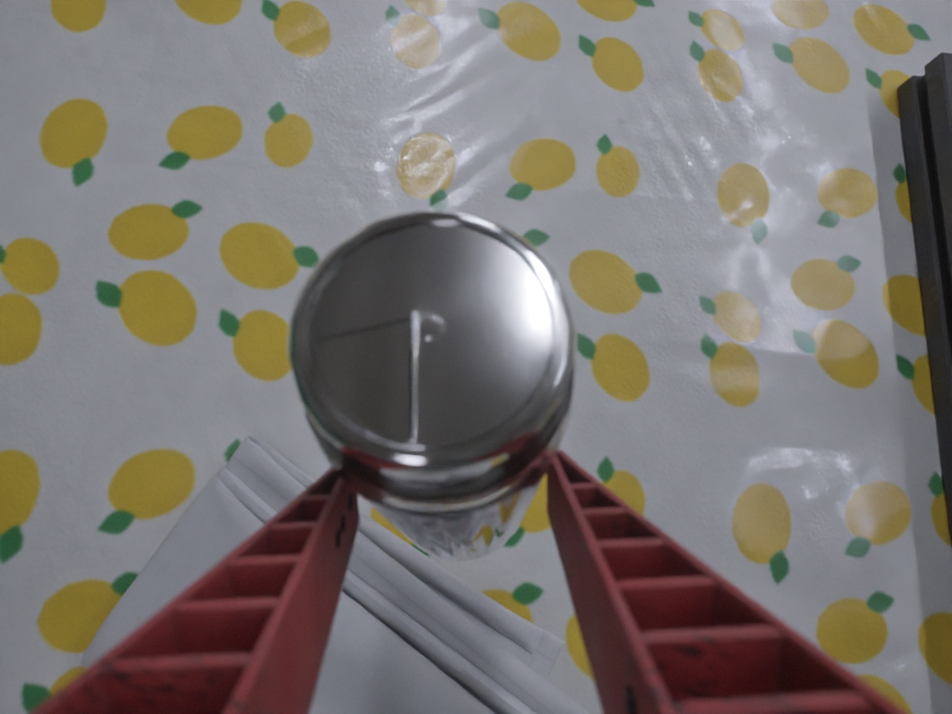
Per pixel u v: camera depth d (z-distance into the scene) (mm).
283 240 377
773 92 439
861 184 431
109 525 333
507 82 417
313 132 394
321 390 107
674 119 425
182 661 83
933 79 417
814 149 433
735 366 392
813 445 386
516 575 350
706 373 389
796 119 436
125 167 375
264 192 382
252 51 401
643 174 413
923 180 420
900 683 361
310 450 352
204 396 352
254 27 405
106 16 395
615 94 424
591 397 377
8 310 350
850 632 365
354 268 116
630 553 110
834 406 394
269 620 91
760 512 374
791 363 396
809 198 424
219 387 354
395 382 108
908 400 400
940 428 394
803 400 392
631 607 98
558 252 395
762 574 366
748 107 434
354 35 411
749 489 376
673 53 436
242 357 359
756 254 410
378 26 415
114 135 379
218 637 96
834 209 424
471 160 402
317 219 382
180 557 308
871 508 382
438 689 277
